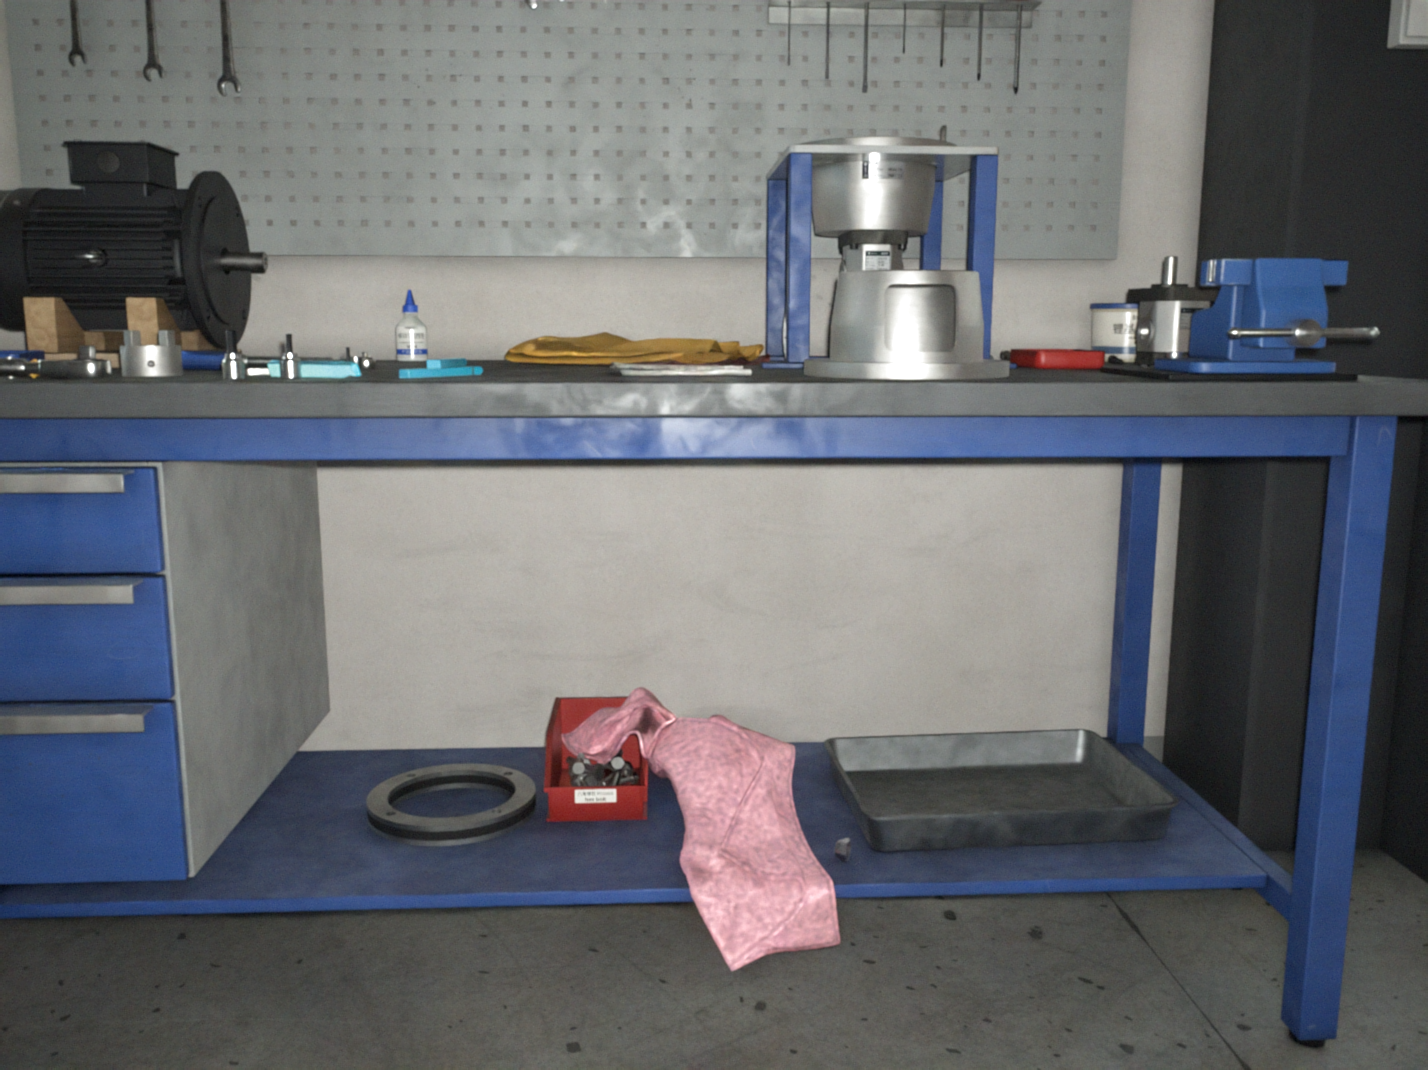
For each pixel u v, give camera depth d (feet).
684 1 6.478
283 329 6.733
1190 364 4.547
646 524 7.040
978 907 6.375
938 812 6.094
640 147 6.595
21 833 4.663
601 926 6.165
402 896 5.220
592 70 6.512
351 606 7.024
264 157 6.494
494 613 7.079
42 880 4.701
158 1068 4.987
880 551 7.147
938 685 7.311
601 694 7.201
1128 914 6.303
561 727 6.615
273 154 6.494
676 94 6.558
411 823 5.718
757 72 6.562
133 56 6.370
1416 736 6.746
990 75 6.634
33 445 4.437
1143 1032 5.257
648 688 7.211
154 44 6.245
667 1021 5.331
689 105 6.650
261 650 5.640
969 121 6.670
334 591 7.003
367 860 5.552
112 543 4.492
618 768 6.235
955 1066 5.014
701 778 5.661
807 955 5.888
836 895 5.333
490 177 6.578
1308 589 6.800
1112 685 7.184
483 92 6.500
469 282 6.746
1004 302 6.935
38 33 6.324
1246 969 5.770
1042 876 5.408
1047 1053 5.104
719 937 5.214
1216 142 6.699
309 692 6.420
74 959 5.835
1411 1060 5.062
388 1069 4.984
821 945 5.371
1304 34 5.814
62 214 5.519
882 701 7.309
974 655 7.292
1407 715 6.825
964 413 4.497
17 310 5.568
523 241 6.646
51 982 5.632
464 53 6.461
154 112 6.423
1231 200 6.531
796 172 5.456
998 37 6.603
